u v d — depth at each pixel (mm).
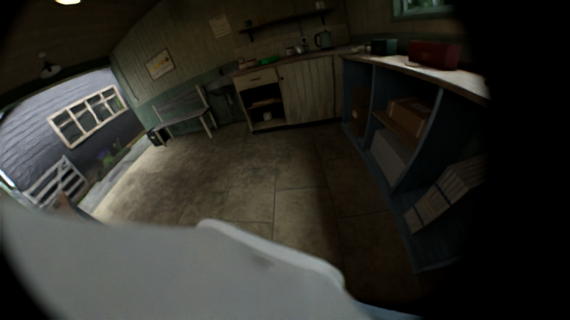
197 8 1399
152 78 2220
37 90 900
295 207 905
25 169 1124
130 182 2042
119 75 2299
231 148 1842
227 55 1783
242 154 1656
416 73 284
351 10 918
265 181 1214
